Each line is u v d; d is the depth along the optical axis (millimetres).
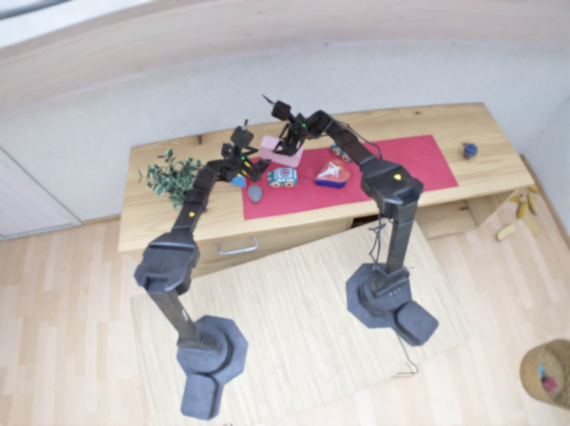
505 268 1398
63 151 1125
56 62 374
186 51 650
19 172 1139
